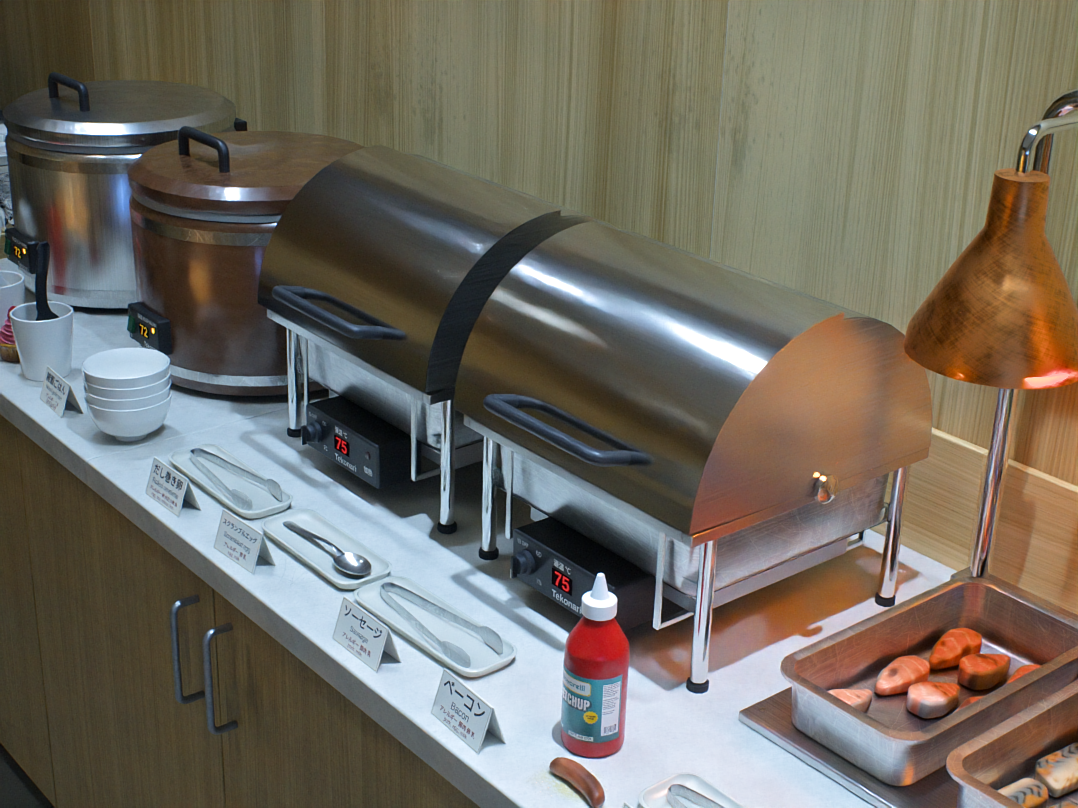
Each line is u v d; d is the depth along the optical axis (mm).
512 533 1844
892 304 1922
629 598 1689
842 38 1891
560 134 2335
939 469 1895
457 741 1557
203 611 1986
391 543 1931
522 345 1737
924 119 1825
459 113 2516
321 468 2121
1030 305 1402
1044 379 1403
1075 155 1685
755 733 1585
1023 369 1397
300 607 1784
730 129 2066
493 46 2411
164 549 2038
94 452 2145
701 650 1631
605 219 2299
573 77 2284
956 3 1757
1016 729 1474
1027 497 1805
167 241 2248
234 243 2215
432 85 2555
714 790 1478
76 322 2605
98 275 2608
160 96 2687
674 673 1682
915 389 1722
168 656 2109
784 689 1660
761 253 2073
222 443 2184
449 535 1955
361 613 1691
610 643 1498
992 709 1538
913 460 1764
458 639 1722
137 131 2532
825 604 1827
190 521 1968
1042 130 1401
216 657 1989
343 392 2086
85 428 2217
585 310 1705
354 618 1699
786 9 1948
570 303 1723
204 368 2298
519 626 1761
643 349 1629
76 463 2151
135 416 2134
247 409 2295
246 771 1994
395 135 2669
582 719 1521
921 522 1935
